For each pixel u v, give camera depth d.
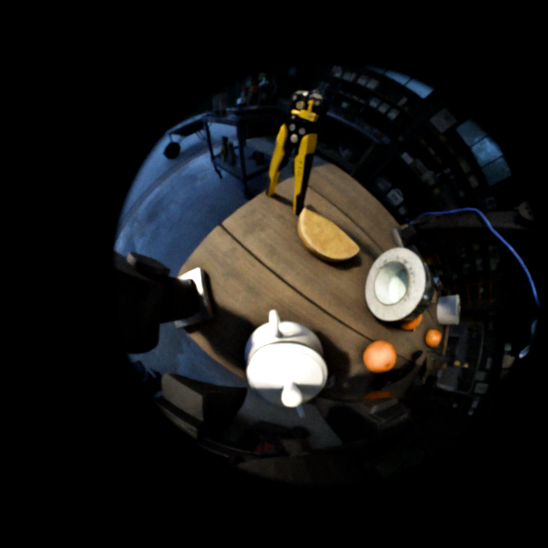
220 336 0.126
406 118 0.517
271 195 0.202
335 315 0.211
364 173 1.782
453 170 0.738
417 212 1.748
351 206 0.289
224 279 0.147
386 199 1.540
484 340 1.426
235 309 0.147
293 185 0.231
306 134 0.078
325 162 1.519
